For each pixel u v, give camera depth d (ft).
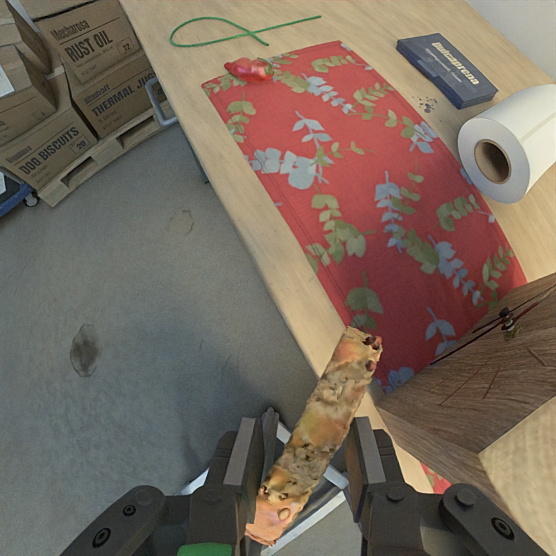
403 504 0.197
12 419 3.211
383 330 0.749
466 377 0.481
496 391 0.347
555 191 0.855
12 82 2.427
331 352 0.743
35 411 3.245
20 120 2.609
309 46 0.984
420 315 0.756
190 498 0.214
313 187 0.835
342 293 0.770
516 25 1.045
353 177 0.842
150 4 1.123
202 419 3.318
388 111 0.902
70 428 3.215
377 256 0.791
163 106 3.787
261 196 0.835
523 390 0.291
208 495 0.216
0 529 2.921
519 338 0.437
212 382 3.418
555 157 0.660
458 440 0.308
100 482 3.048
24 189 3.474
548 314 0.411
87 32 2.351
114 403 3.335
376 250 0.795
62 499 2.976
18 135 2.718
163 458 3.188
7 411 3.236
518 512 0.232
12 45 2.553
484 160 0.779
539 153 0.603
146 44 1.035
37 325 3.543
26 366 3.395
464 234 0.805
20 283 3.691
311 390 3.395
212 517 0.195
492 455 0.246
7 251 3.822
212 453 3.222
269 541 0.283
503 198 0.752
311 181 0.839
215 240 3.793
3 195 3.452
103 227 3.861
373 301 0.765
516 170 0.644
